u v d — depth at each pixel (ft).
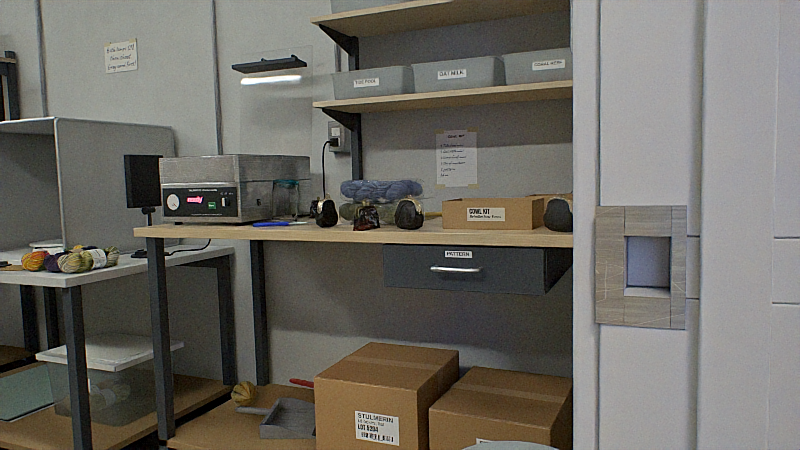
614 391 1.059
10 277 6.314
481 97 6.086
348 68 7.415
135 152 7.930
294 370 8.164
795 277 0.932
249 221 6.778
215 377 8.754
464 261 4.895
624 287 1.048
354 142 7.309
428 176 7.112
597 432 1.100
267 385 8.177
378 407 5.683
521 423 5.112
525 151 6.617
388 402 5.634
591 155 1.058
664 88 0.983
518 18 6.518
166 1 8.495
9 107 9.856
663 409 1.028
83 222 7.223
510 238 4.681
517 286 4.733
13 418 7.354
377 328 7.578
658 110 0.990
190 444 6.423
